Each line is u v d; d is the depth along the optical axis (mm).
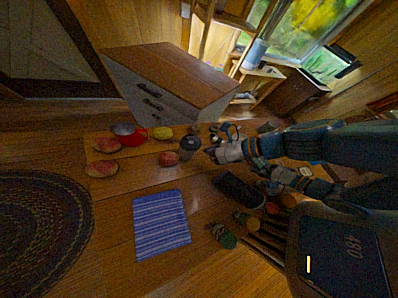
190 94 629
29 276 652
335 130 124
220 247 373
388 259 173
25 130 982
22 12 668
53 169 911
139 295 281
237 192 386
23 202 779
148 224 341
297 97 1769
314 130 138
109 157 408
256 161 524
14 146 911
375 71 1304
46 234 741
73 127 1100
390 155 92
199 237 370
